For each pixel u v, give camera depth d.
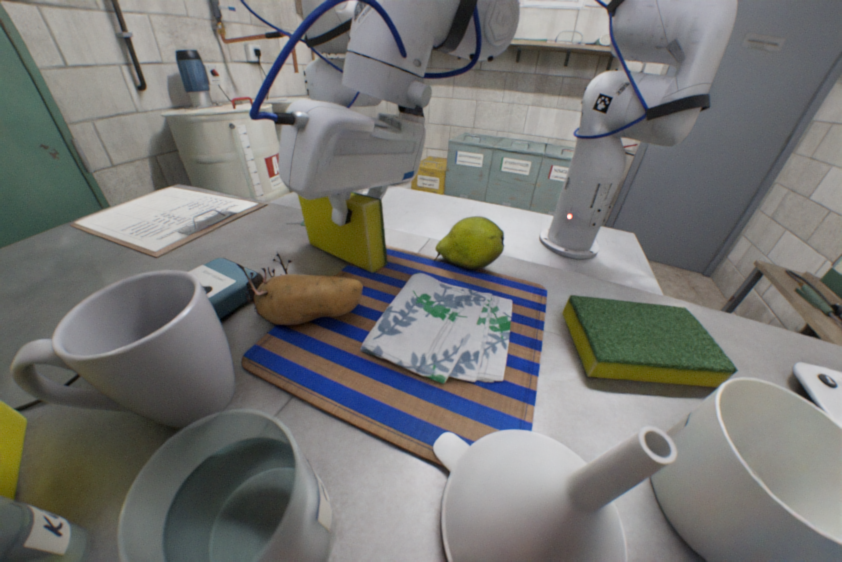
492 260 0.355
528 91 1.915
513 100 1.984
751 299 1.607
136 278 0.182
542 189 1.861
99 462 0.173
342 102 0.594
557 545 0.112
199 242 0.427
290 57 1.800
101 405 0.169
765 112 1.420
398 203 0.738
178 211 0.513
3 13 0.351
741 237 1.824
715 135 1.604
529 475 0.134
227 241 0.431
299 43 1.823
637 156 1.857
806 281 0.976
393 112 2.380
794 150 1.435
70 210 0.508
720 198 1.774
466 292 0.329
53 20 0.813
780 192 1.520
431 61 2.048
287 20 1.682
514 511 0.128
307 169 0.224
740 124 1.511
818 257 1.192
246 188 1.327
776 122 1.417
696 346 0.246
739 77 1.394
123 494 0.160
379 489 0.177
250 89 1.625
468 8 0.211
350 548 0.151
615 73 0.395
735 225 1.813
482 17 0.227
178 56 1.124
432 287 0.328
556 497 0.117
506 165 1.869
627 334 0.258
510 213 0.714
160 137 1.279
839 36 1.116
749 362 0.266
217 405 0.200
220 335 0.192
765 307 1.480
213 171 1.232
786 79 1.294
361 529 0.159
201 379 0.175
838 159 1.153
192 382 0.170
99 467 0.171
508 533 0.126
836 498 0.126
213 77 1.266
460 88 2.076
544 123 1.988
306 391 0.228
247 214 0.516
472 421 0.213
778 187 1.542
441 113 2.235
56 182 0.475
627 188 1.996
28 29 0.769
